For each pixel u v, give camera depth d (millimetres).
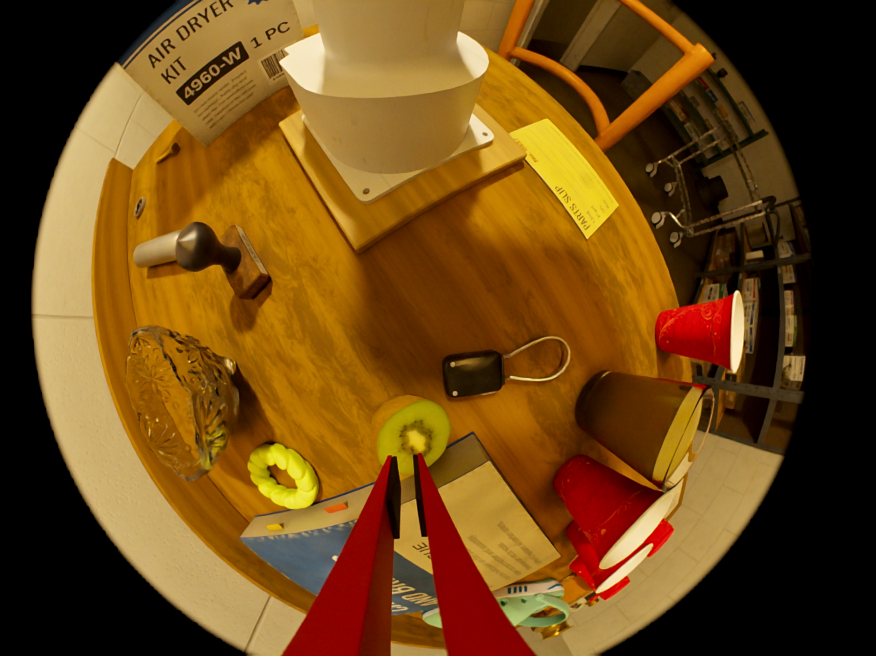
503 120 178
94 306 70
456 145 146
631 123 478
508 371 166
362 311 161
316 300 160
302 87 78
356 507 128
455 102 95
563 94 1068
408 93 80
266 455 132
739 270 575
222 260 120
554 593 115
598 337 173
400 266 165
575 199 176
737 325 83
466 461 132
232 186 158
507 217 172
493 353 152
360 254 163
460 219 169
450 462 139
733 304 73
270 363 155
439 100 89
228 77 101
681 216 1110
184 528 65
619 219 182
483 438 162
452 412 162
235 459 145
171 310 147
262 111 163
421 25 52
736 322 85
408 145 120
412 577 110
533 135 177
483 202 171
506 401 165
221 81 99
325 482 152
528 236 172
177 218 151
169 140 151
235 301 155
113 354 88
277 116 164
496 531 118
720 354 85
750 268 453
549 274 172
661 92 258
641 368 176
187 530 67
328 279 161
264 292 157
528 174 176
